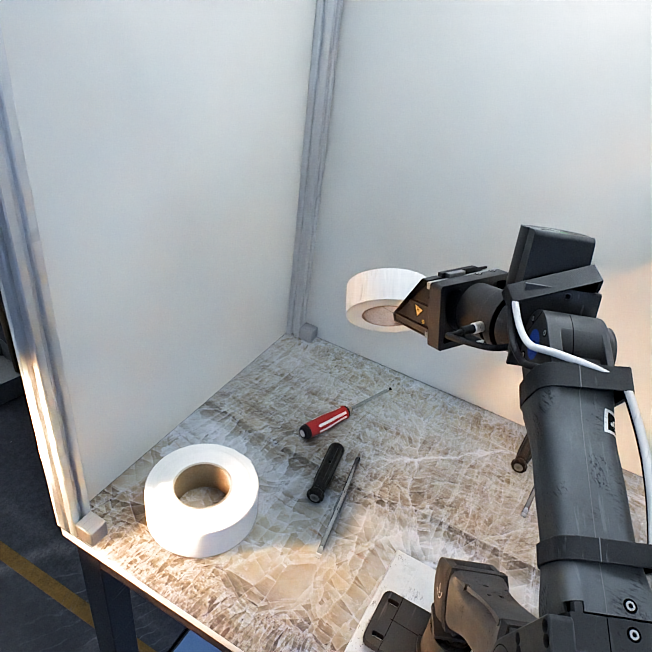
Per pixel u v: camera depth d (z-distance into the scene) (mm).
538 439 423
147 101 639
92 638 1499
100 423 773
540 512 400
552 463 397
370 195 997
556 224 868
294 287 1138
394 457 958
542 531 392
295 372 1106
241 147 827
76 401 716
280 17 797
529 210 877
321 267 1121
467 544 836
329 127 976
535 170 847
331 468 890
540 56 777
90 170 605
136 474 865
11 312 577
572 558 350
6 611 1527
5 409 2107
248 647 680
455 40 819
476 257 954
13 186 508
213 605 716
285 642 690
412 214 975
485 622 484
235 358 1049
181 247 789
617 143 780
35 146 538
